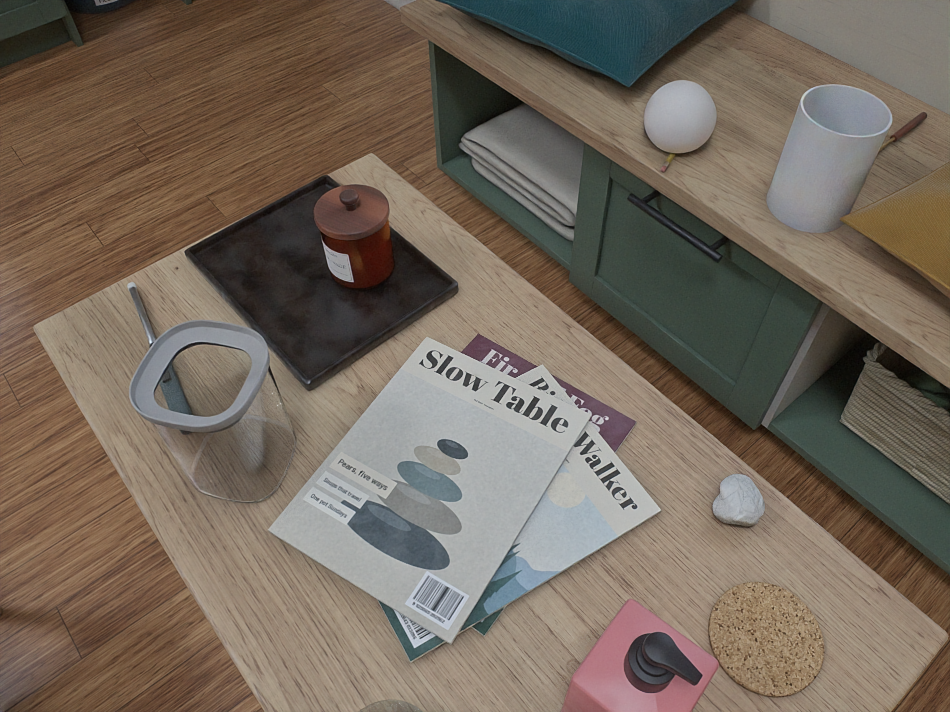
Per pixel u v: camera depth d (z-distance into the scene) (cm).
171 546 72.3
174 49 208.8
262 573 70.6
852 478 116.1
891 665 64.6
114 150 181.2
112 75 201.4
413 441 77.7
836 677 64.1
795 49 124.7
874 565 115.5
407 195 102.9
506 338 87.5
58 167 177.6
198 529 73.4
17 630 110.8
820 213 95.1
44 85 199.2
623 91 117.5
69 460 128.7
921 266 86.8
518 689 64.1
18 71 203.8
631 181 115.3
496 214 165.1
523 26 118.8
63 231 163.9
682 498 74.8
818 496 122.9
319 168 175.6
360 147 180.2
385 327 88.1
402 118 187.0
